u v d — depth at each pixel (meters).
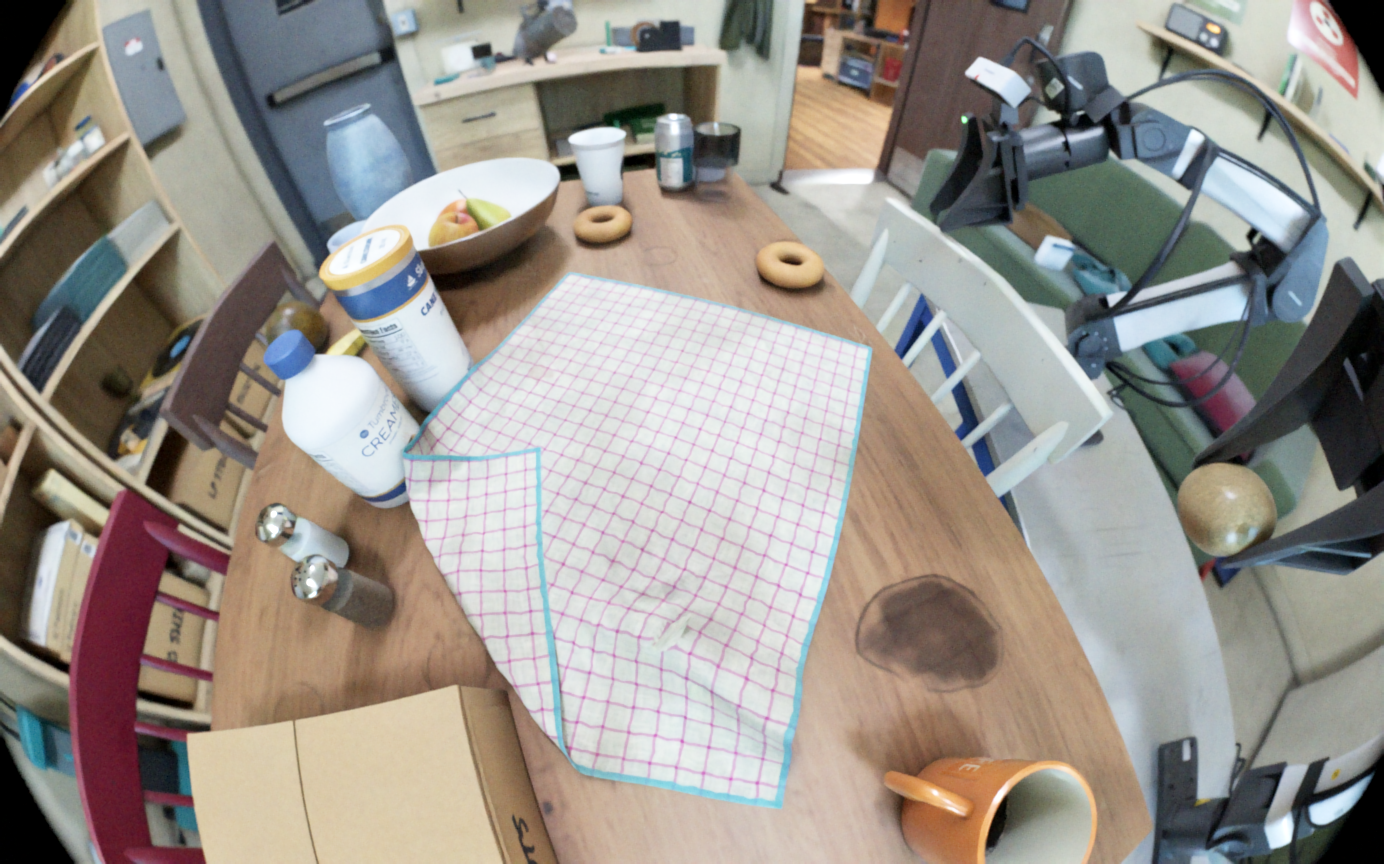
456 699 0.180
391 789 0.147
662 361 0.422
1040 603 0.273
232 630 0.236
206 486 0.848
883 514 0.325
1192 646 0.281
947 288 0.456
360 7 1.119
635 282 0.507
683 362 0.422
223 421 0.969
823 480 0.343
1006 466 0.390
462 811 0.146
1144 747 0.232
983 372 0.526
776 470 0.348
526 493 0.331
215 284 0.957
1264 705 0.571
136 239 0.584
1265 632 0.728
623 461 0.352
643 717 0.235
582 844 0.188
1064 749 0.204
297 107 1.330
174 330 0.965
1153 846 0.165
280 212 1.566
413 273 0.289
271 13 0.910
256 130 1.250
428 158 1.849
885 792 0.205
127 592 0.193
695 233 0.583
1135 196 1.007
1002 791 0.134
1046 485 0.418
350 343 0.413
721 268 0.527
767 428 0.374
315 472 0.337
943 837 0.146
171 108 0.711
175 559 0.783
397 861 0.124
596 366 0.417
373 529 0.307
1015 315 0.369
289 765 0.141
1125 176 1.018
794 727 0.196
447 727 0.171
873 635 0.269
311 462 0.343
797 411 0.386
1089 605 0.330
